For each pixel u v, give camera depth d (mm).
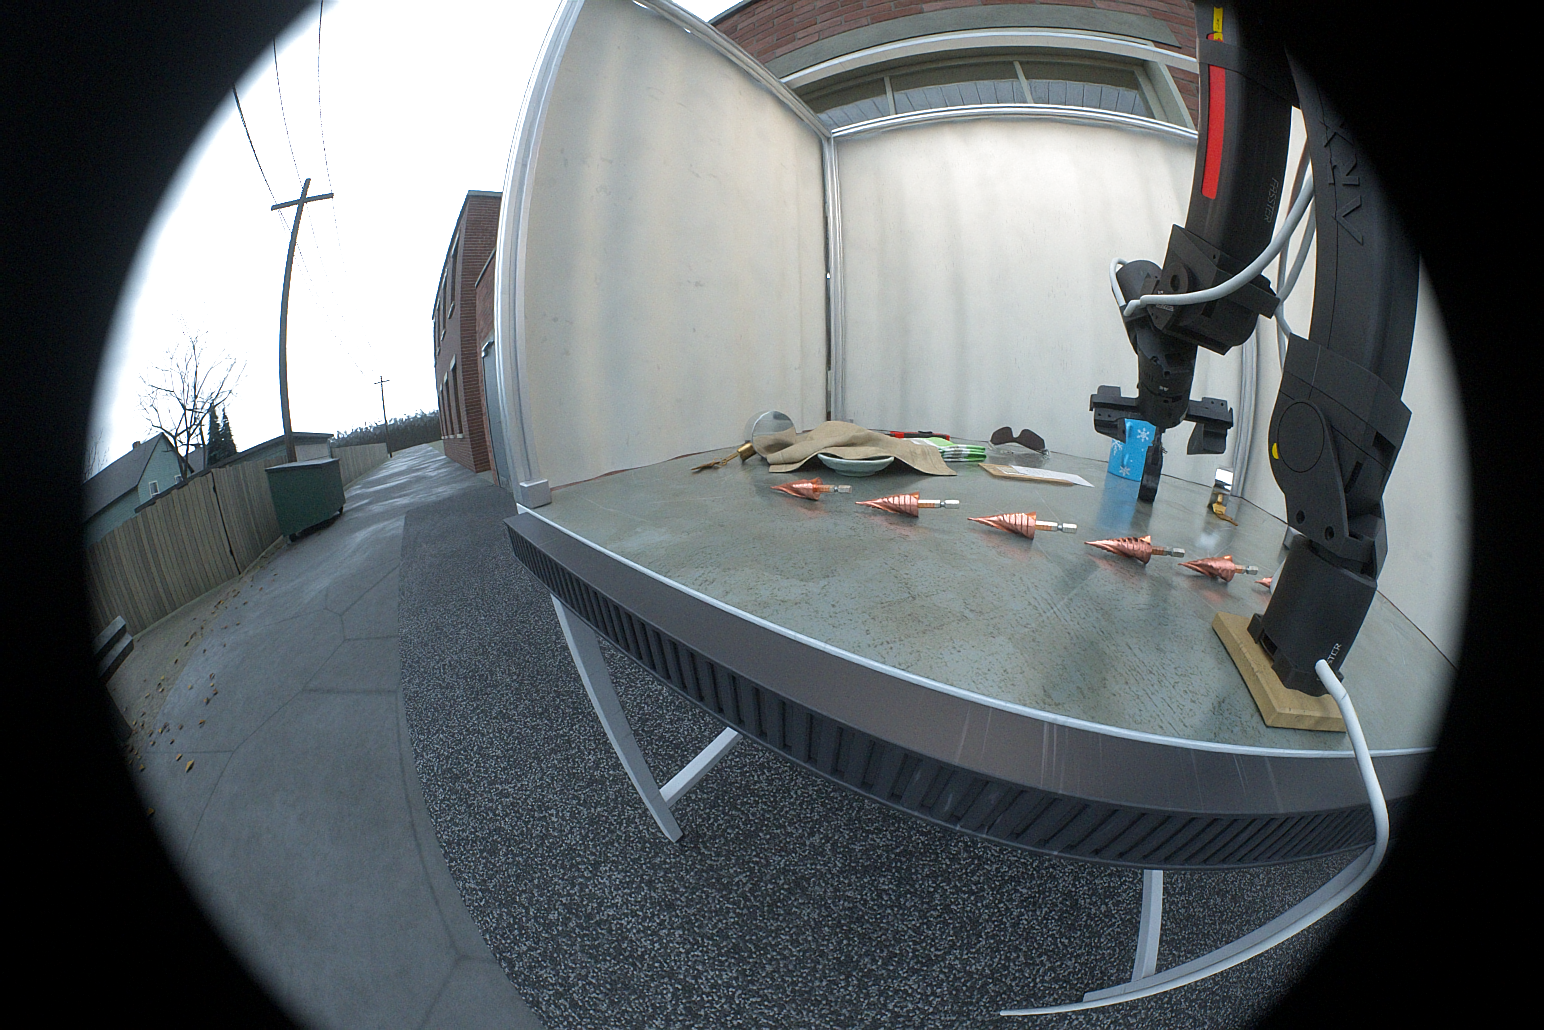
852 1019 235
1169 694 79
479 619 1495
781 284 709
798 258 733
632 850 623
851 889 545
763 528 266
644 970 330
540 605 1676
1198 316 100
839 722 108
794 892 548
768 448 517
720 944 418
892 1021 215
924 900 486
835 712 111
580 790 766
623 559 222
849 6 415
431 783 612
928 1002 241
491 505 3586
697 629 157
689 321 537
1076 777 69
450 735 813
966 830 91
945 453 511
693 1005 267
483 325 3591
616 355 447
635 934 412
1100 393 290
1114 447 483
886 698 115
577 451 431
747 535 254
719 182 481
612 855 599
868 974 335
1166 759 58
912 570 199
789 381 818
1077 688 99
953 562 205
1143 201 329
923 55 498
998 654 126
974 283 680
